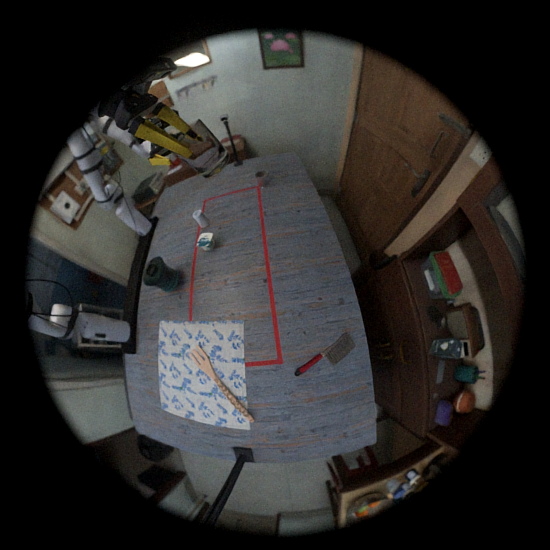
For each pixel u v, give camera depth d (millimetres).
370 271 905
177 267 557
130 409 355
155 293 529
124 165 782
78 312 228
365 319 863
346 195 1355
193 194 729
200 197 705
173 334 461
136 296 521
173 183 975
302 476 711
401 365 493
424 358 368
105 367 754
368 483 235
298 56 328
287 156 767
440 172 331
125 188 871
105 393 493
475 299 285
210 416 354
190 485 620
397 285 531
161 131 111
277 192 639
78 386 319
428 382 333
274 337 431
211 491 624
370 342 801
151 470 590
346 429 304
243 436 326
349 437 291
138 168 907
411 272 483
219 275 520
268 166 737
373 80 322
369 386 344
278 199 620
